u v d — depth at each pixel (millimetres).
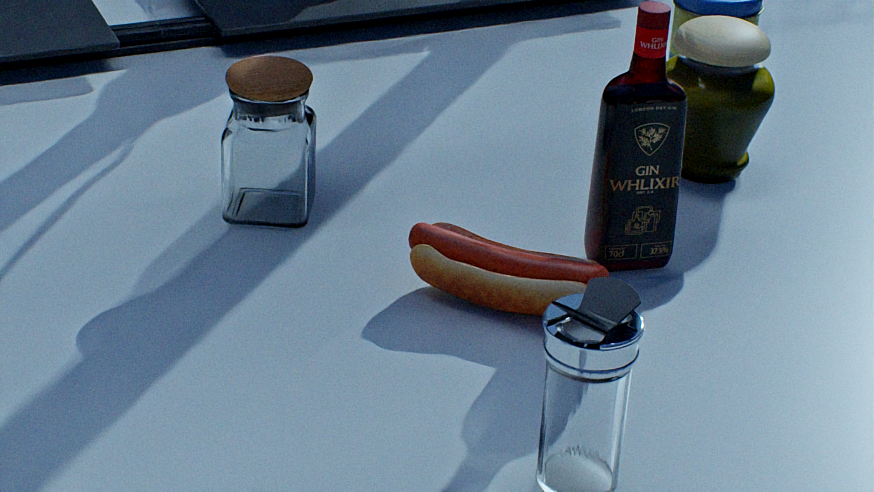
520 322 1054
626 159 1069
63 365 990
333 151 1245
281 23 1382
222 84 1336
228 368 996
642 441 953
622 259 1103
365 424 954
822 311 1083
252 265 1099
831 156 1277
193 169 1210
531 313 1051
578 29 1469
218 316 1044
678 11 1303
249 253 1112
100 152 1226
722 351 1037
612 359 854
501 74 1379
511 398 983
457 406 973
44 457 914
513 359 1018
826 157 1275
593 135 1289
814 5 1545
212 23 1386
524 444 945
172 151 1233
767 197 1215
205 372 991
